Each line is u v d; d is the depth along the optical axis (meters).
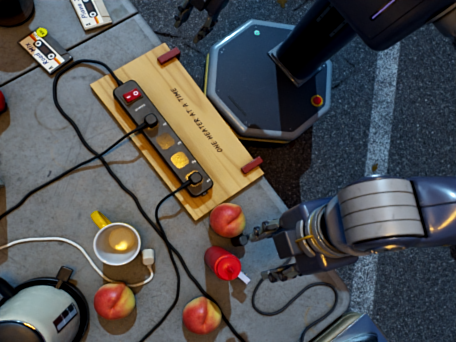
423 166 1.858
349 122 1.801
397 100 1.859
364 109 1.822
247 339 0.894
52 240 0.831
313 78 1.502
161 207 0.880
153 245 0.870
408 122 1.861
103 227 0.751
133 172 0.874
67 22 0.873
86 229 0.846
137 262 0.861
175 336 0.864
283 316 0.915
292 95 1.479
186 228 0.887
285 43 1.355
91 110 0.867
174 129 0.885
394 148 1.836
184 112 0.893
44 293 0.746
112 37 0.889
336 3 0.734
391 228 0.325
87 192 0.852
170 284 0.871
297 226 0.443
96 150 0.863
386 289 1.771
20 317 0.630
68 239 0.837
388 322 1.760
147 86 0.881
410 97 1.874
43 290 0.759
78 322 0.781
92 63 0.876
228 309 0.891
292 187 1.722
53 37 0.864
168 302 0.867
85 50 0.875
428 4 0.589
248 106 1.442
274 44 1.481
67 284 0.809
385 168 1.818
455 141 1.904
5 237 0.813
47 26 0.864
